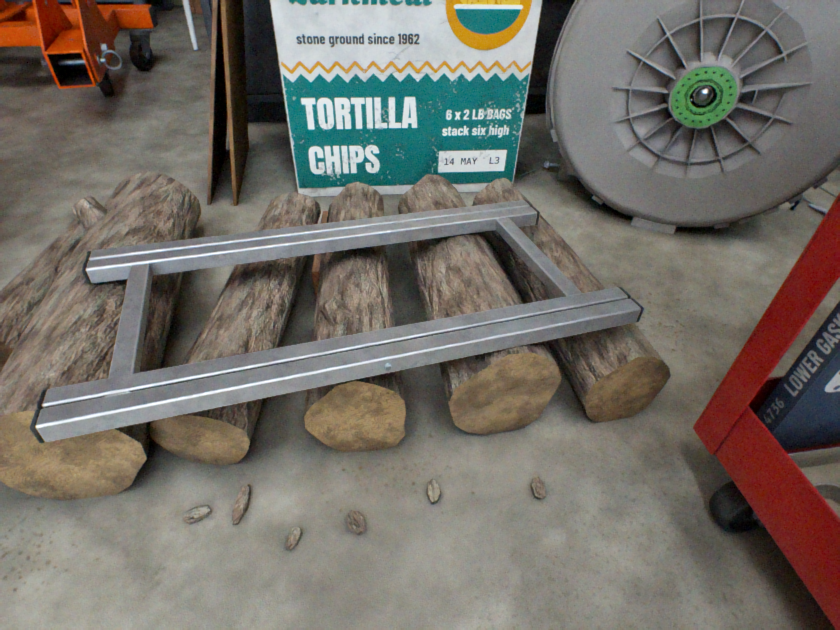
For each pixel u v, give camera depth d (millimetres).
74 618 488
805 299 388
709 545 558
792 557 426
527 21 936
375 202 904
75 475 550
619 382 629
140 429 542
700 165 944
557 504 589
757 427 450
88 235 738
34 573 517
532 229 837
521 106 1037
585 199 1144
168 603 500
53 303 608
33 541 541
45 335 563
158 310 675
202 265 663
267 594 508
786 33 784
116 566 524
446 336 546
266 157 1261
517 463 629
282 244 682
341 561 534
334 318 635
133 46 1684
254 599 504
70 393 463
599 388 627
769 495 444
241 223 1028
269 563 531
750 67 835
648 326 827
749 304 877
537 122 1488
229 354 612
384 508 580
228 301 699
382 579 522
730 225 1076
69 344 551
